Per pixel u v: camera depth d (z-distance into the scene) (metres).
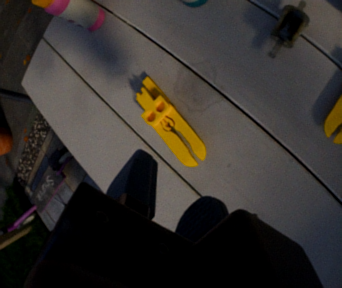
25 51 1.169
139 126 0.280
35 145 1.158
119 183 0.088
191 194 0.260
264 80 0.218
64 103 0.329
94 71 0.302
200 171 0.254
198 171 0.254
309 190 0.209
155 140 0.273
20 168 1.251
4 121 1.309
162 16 0.255
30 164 1.194
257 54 0.218
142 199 0.074
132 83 0.279
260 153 0.227
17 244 1.343
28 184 1.227
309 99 0.202
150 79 0.260
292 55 0.205
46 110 0.349
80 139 0.321
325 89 0.195
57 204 1.121
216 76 0.237
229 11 0.224
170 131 0.250
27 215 1.078
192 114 0.252
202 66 0.242
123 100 0.286
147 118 0.255
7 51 1.272
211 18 0.233
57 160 0.900
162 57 0.260
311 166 0.206
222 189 0.245
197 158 0.254
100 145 0.306
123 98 0.286
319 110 0.199
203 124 0.248
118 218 0.051
